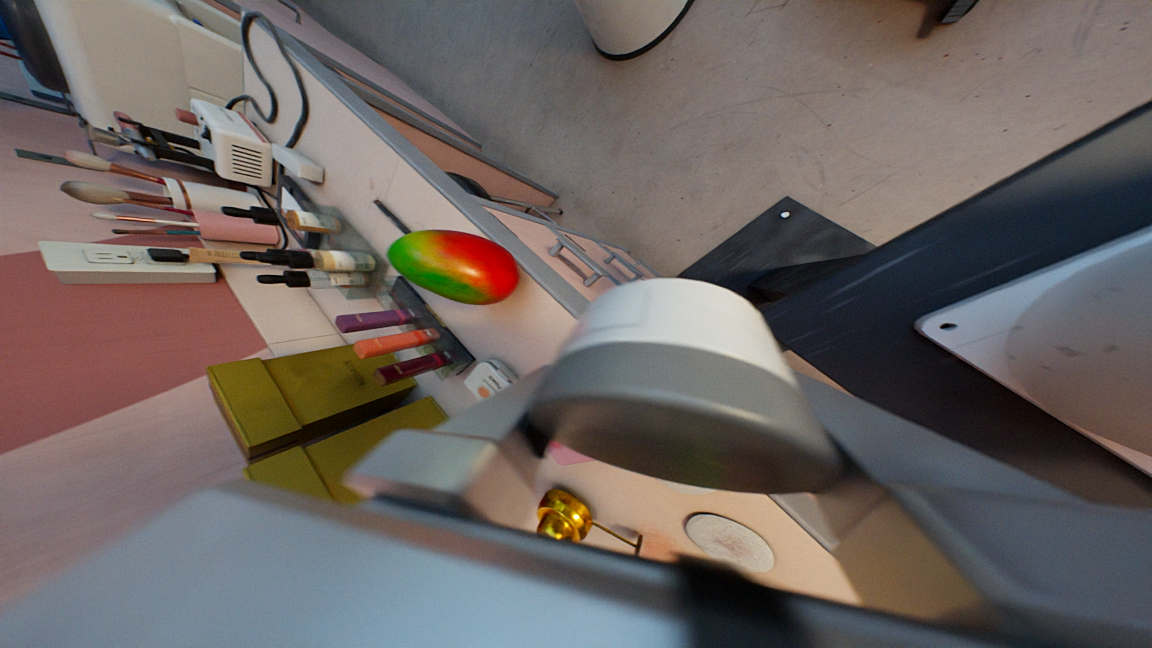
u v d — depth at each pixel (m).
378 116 0.311
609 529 0.239
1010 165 0.538
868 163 0.632
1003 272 0.102
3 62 0.503
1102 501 0.104
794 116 0.675
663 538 0.210
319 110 0.313
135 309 0.341
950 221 0.106
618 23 0.713
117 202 0.376
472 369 0.285
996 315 0.103
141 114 0.417
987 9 0.509
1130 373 0.073
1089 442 0.102
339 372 0.309
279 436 0.238
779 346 0.801
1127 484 0.100
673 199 0.859
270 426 0.239
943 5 0.532
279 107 0.363
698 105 0.768
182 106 0.432
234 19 0.514
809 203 0.700
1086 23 0.466
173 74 0.402
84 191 0.350
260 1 0.685
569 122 0.969
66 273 0.314
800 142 0.681
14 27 0.334
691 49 0.745
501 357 0.256
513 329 0.238
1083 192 0.090
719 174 0.782
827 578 0.156
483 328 0.259
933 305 0.113
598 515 0.241
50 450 0.236
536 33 0.951
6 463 0.221
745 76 0.703
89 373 0.281
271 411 0.247
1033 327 0.095
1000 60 0.515
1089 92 0.480
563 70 0.935
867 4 0.577
